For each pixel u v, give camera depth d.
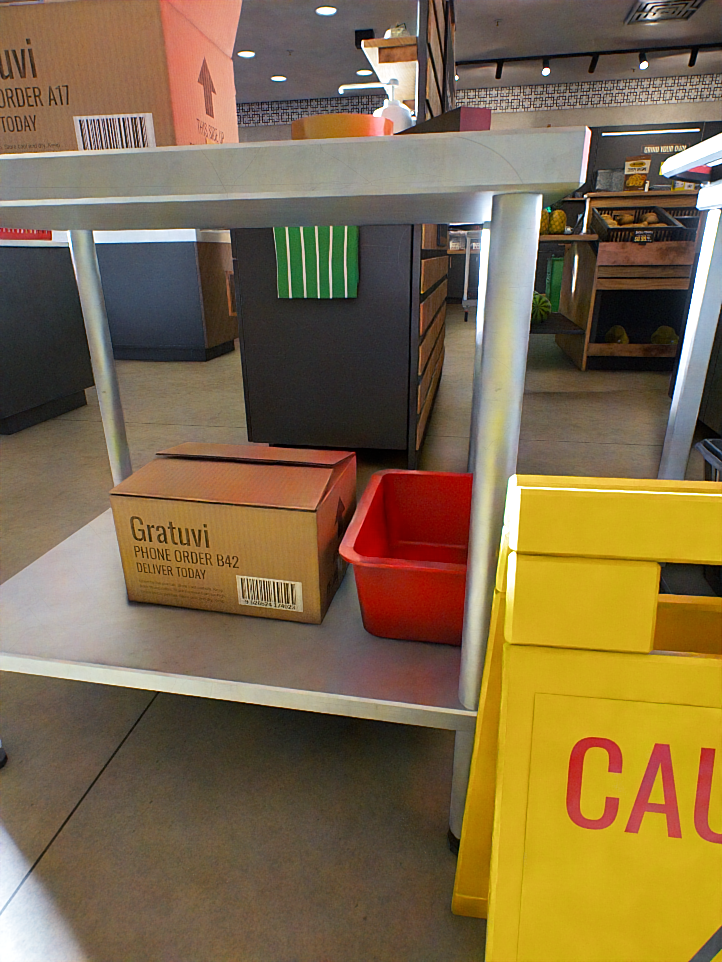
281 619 0.808
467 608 0.609
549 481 0.310
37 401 2.607
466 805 0.522
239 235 1.777
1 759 0.871
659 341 3.627
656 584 0.293
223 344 4.431
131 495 0.842
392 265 1.726
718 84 7.338
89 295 1.027
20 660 0.745
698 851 0.308
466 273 6.121
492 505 0.551
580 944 0.324
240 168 0.459
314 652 0.742
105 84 0.639
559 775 0.313
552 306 5.945
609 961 0.324
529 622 0.304
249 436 2.025
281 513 0.744
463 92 7.877
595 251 3.532
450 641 0.745
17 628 0.798
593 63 6.481
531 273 0.478
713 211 0.817
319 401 1.927
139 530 0.805
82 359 2.895
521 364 0.505
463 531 0.983
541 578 0.300
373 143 0.435
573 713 0.307
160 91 0.634
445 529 0.988
